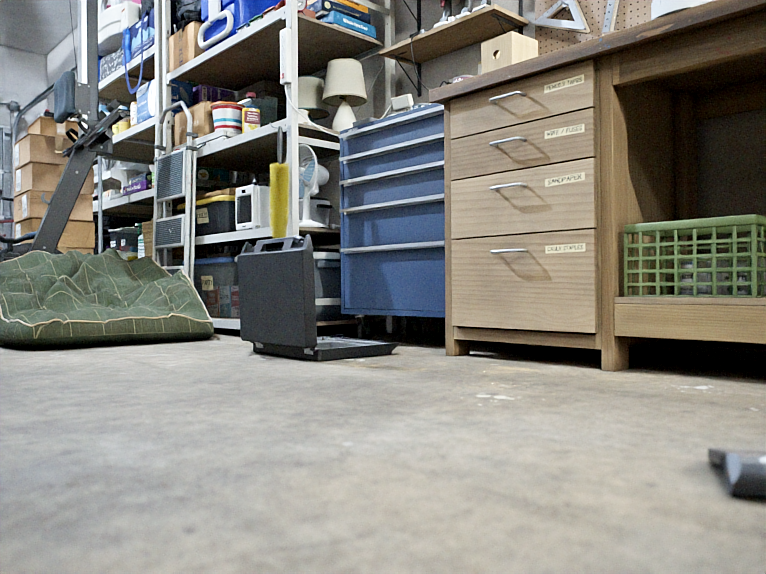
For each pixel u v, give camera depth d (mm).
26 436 1041
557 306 1879
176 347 2607
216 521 655
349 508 690
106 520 660
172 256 3931
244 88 3723
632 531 620
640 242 1733
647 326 1700
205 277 3568
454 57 2996
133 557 568
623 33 1694
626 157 1825
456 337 2190
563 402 1311
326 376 1721
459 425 1100
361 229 2720
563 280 1863
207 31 3447
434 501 711
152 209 4780
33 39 7280
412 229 2496
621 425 1091
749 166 2075
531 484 770
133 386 1568
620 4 2347
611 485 763
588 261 1805
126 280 3303
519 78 1979
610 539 601
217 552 578
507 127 2024
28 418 1187
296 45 2810
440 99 2175
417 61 3124
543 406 1269
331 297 3084
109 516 671
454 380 1631
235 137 3154
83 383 1625
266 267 2191
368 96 3445
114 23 4310
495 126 2041
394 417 1172
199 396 1416
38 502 717
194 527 639
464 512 676
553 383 1569
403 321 3228
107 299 3076
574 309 1838
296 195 2806
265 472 828
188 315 2917
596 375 1704
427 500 714
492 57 2252
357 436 1024
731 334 1548
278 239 2183
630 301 1735
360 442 984
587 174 1805
